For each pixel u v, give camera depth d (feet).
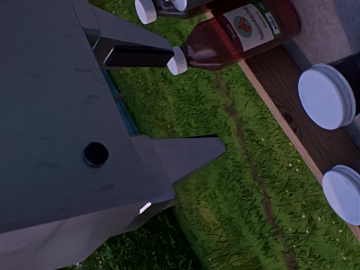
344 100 1.459
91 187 0.347
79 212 0.332
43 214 0.313
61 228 0.342
